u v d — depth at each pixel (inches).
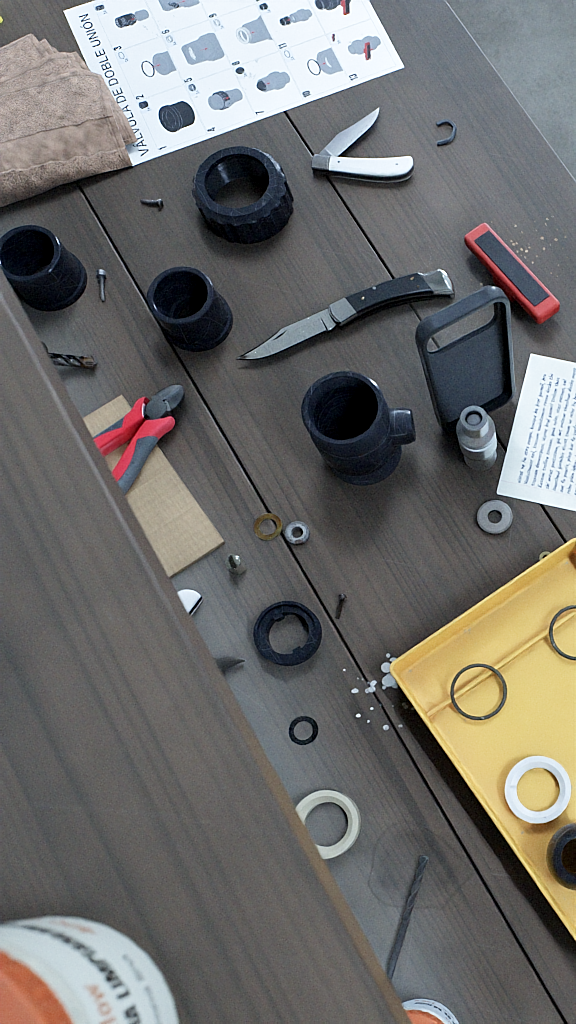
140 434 27.90
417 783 26.35
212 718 12.17
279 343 29.27
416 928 25.38
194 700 12.22
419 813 26.15
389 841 25.93
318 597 28.07
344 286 30.24
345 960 11.49
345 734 26.62
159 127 31.45
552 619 27.11
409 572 27.90
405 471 28.71
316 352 29.61
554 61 73.68
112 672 12.27
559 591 27.82
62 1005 8.94
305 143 31.74
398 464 28.76
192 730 12.12
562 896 25.63
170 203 30.76
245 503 28.24
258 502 28.27
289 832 11.86
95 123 30.13
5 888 11.54
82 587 12.54
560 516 28.54
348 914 12.12
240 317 29.81
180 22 32.57
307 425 25.57
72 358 28.71
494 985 25.09
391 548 28.07
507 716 26.81
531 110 72.42
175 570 27.46
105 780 11.92
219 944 11.48
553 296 29.42
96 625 12.42
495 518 28.44
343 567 27.86
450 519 28.38
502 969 25.20
